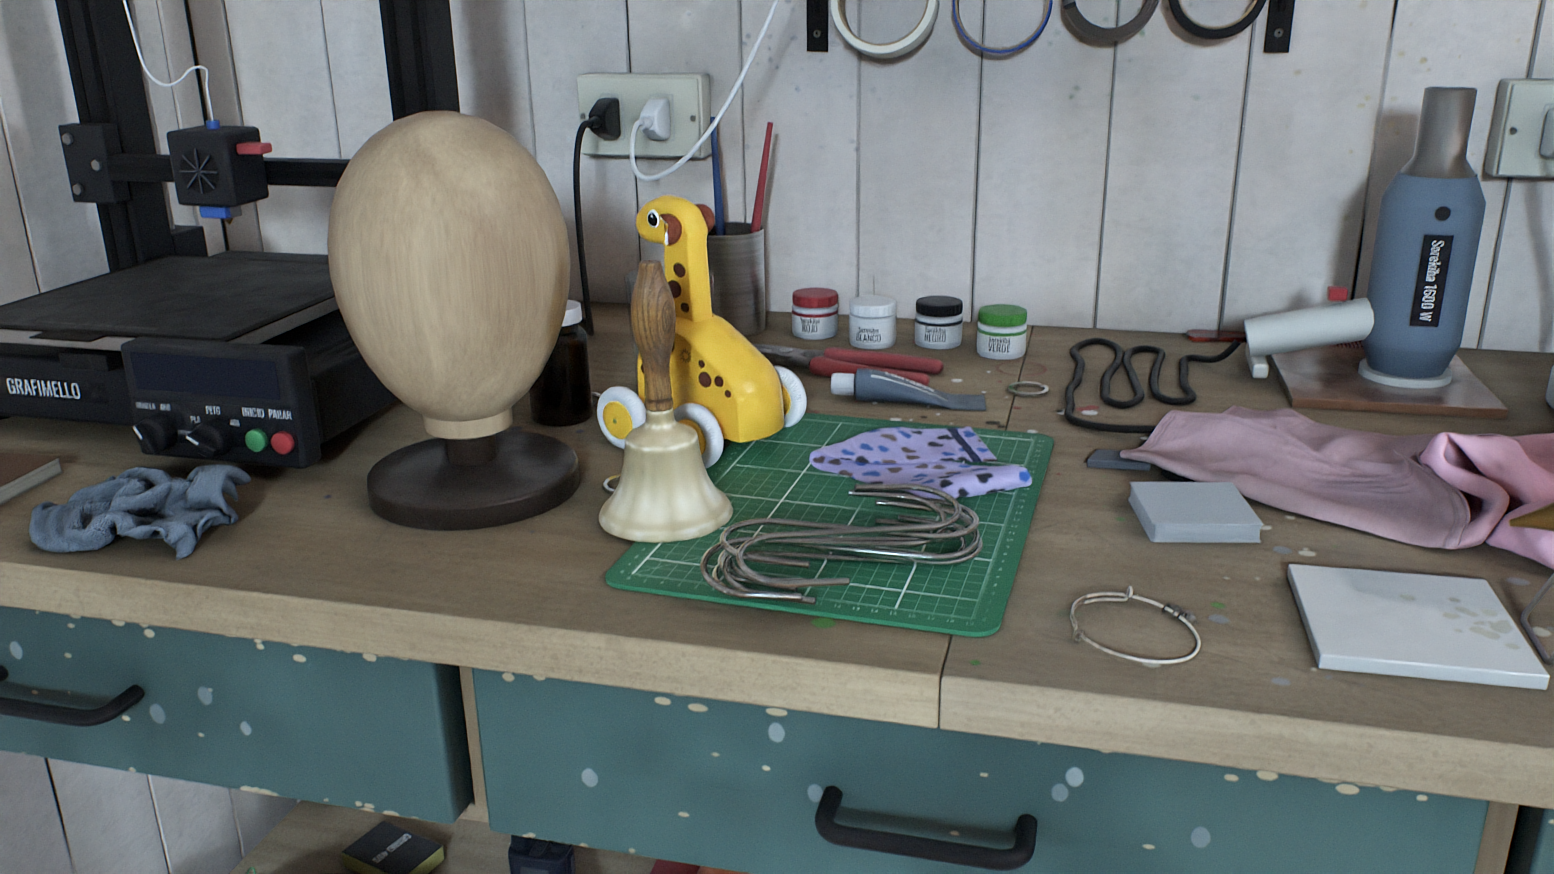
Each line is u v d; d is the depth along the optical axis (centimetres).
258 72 130.9
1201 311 115.1
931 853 60.9
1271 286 112.8
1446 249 93.3
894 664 61.4
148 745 77.3
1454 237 93.1
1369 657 59.9
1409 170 94.5
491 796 71.7
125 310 92.7
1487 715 56.6
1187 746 58.3
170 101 129.3
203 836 142.6
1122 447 88.5
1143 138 111.3
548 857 125.9
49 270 116.0
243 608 70.0
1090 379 103.1
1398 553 72.1
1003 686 59.7
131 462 88.4
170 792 136.8
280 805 156.3
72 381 91.3
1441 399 94.8
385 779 73.3
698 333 86.2
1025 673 60.5
